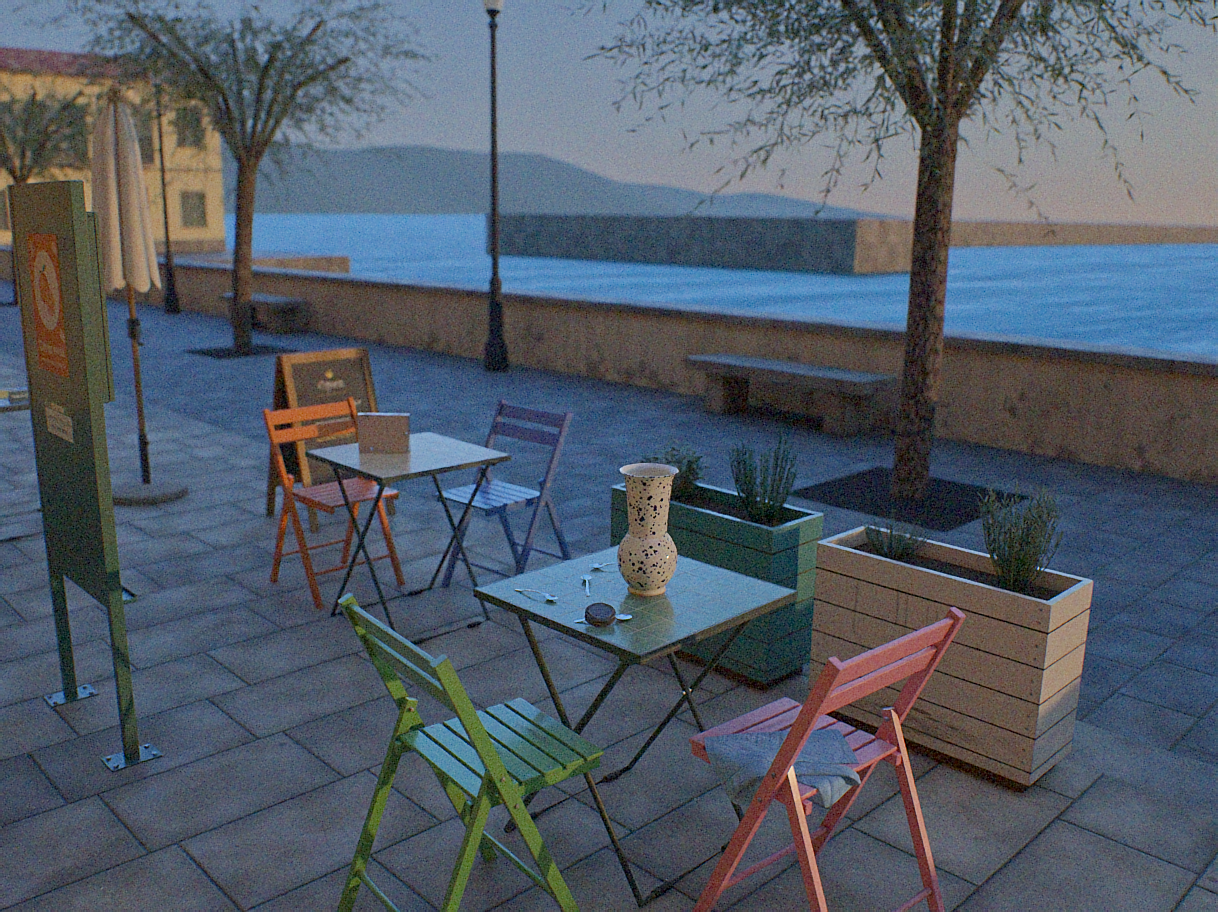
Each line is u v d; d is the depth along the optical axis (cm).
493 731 252.3
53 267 305.4
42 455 341.6
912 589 326.4
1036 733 303.6
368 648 243.8
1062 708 315.2
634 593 272.7
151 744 334.7
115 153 579.4
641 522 267.5
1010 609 303.6
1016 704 306.5
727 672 392.3
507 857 258.1
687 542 393.0
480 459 419.0
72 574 336.7
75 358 302.4
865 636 341.7
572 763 238.4
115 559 311.5
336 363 577.6
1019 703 305.8
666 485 266.0
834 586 347.7
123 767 320.3
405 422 427.5
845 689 216.8
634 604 265.5
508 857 257.8
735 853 235.5
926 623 324.6
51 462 335.2
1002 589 306.7
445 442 449.4
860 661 211.9
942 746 326.7
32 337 330.8
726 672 392.7
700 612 260.5
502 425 487.1
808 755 241.9
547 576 285.4
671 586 278.6
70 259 293.4
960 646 317.2
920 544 348.9
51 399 325.3
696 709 297.2
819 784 229.3
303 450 559.2
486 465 430.6
